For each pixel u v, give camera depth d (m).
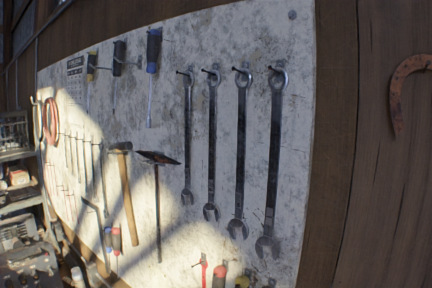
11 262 0.867
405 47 0.327
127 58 0.746
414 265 0.349
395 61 0.343
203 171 0.610
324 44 0.420
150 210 0.768
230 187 0.567
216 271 0.578
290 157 0.470
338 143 0.431
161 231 0.749
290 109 0.458
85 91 0.959
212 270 0.638
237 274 0.587
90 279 1.200
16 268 0.911
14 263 0.903
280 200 0.494
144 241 0.818
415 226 0.347
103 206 0.978
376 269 0.398
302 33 0.421
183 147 0.641
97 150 0.943
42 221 2.015
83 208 1.134
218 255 0.617
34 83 1.637
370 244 0.405
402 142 0.354
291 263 0.493
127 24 0.768
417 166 0.340
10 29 3.235
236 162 0.532
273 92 0.461
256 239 0.541
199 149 0.609
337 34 0.401
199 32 0.563
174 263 0.734
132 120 0.764
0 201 1.488
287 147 0.472
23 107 2.026
